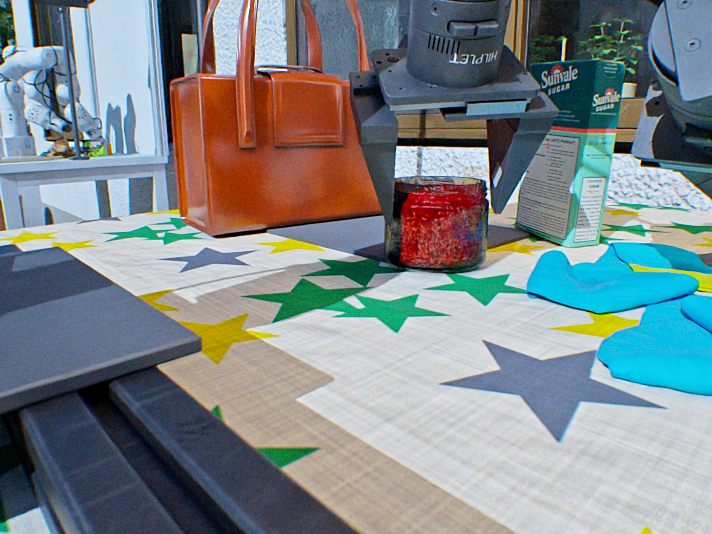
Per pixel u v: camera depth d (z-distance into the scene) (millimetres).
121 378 147
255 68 550
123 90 2206
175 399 135
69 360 145
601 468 166
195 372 238
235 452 113
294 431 190
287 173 559
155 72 1872
